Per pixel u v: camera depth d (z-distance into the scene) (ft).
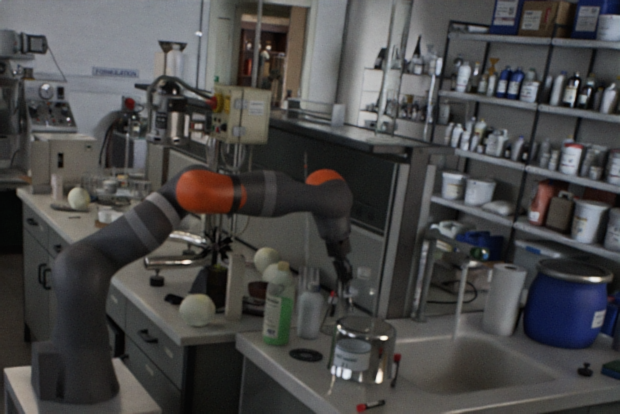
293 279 10.666
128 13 23.548
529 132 20.264
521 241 19.168
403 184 8.833
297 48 26.492
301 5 25.778
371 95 25.900
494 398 7.480
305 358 7.971
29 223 13.884
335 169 9.865
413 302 9.681
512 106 20.684
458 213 22.682
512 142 20.793
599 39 16.690
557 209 18.163
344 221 7.923
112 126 23.540
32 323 15.002
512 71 19.155
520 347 8.892
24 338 15.749
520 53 20.294
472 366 9.252
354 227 9.606
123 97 24.205
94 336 7.708
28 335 15.735
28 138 21.119
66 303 7.466
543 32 18.111
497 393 7.588
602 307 8.830
